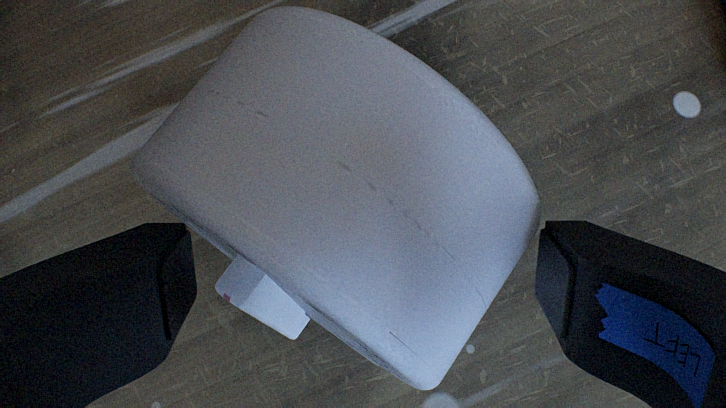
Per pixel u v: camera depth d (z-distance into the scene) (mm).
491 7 205
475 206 106
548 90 193
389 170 100
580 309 107
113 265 102
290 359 172
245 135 102
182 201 101
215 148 102
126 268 101
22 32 218
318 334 174
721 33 196
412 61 104
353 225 97
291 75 105
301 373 171
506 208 111
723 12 198
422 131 102
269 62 108
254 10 212
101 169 197
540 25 201
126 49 211
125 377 106
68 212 193
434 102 103
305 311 154
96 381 102
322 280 95
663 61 194
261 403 169
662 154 183
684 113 187
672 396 94
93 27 215
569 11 202
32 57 214
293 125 101
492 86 195
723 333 80
